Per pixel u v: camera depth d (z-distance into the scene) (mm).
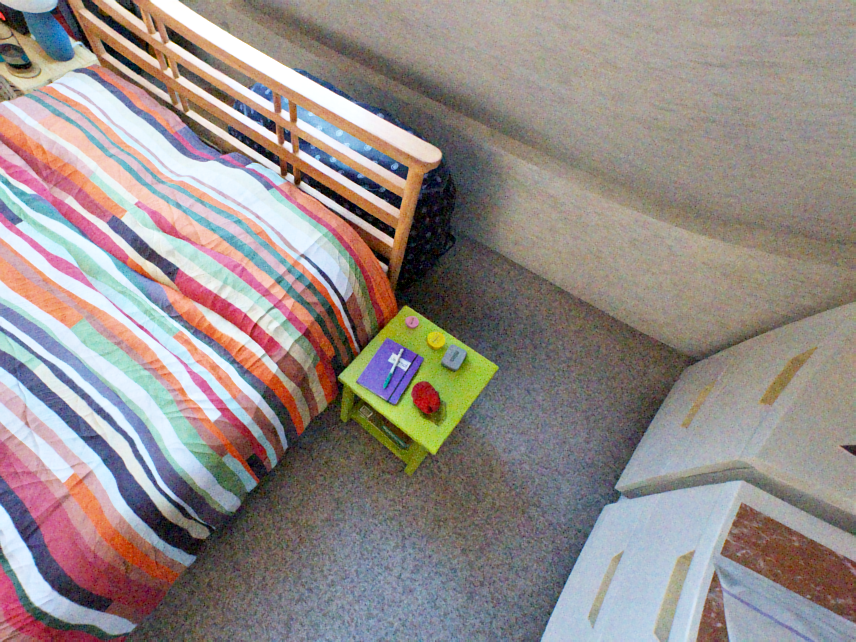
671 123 1182
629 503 1287
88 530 984
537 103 1397
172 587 1392
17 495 1023
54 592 945
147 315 1254
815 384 1130
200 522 1172
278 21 2140
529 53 1200
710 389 1408
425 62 1583
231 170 1335
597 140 1406
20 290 1292
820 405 1106
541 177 1684
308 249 1210
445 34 1346
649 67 1054
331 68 2000
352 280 1262
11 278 1305
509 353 1800
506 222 1919
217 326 1203
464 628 1349
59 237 1380
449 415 1276
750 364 1333
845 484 1030
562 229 1769
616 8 968
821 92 1007
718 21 927
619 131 1305
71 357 1196
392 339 1397
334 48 2001
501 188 1825
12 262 1335
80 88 1587
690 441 1256
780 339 1339
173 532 1077
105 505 1007
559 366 1773
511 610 1374
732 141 1169
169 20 1311
